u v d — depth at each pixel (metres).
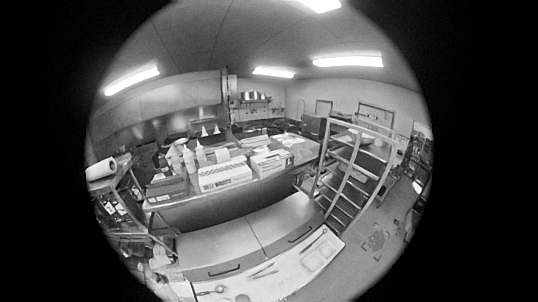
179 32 0.508
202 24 0.515
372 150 0.575
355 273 0.646
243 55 1.498
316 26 0.560
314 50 1.120
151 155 2.250
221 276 0.463
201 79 2.108
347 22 0.331
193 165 0.645
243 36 0.882
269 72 2.578
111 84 0.539
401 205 1.246
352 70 1.443
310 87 3.290
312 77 2.962
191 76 1.971
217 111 3.576
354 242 1.134
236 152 0.867
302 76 3.028
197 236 0.656
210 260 0.505
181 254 0.490
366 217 1.475
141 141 2.635
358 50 0.692
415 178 1.545
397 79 0.737
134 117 1.593
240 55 1.487
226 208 0.925
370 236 1.087
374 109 1.715
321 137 2.937
